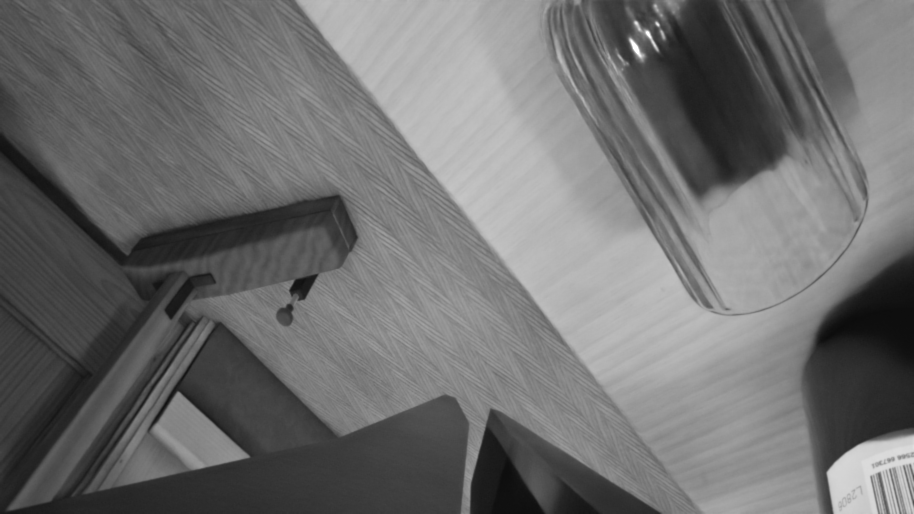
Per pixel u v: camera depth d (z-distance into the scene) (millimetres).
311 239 1225
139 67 1246
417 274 1346
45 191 1519
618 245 281
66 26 1239
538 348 1368
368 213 1291
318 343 1554
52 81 1325
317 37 1109
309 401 1692
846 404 249
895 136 226
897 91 218
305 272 1272
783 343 286
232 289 1332
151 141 1342
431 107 269
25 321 1393
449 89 262
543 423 1493
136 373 1211
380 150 1201
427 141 279
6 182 1456
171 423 1409
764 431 317
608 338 312
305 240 1229
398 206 1261
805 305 273
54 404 1384
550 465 61
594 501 52
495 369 1438
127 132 1347
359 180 1252
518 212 286
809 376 280
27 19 1256
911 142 226
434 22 249
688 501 1506
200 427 1453
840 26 212
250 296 1527
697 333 296
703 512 363
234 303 1556
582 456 1520
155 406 1440
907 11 205
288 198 1327
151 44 1209
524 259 299
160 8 1161
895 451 223
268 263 1277
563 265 295
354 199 1281
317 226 1212
